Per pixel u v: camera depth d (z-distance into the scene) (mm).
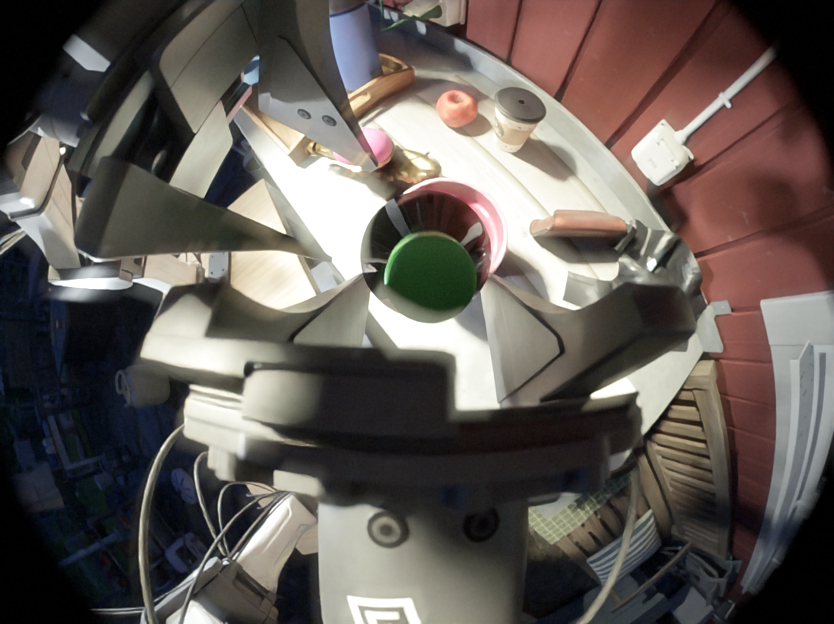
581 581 1098
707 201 237
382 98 448
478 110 441
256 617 113
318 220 450
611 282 404
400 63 415
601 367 50
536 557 1158
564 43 254
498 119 357
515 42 334
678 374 385
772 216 120
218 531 1299
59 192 56
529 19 254
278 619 1008
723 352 334
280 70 71
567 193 421
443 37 414
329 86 81
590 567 742
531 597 1122
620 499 776
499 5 261
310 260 1348
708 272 308
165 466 1363
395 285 87
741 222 187
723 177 182
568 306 411
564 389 67
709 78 98
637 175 352
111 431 1451
